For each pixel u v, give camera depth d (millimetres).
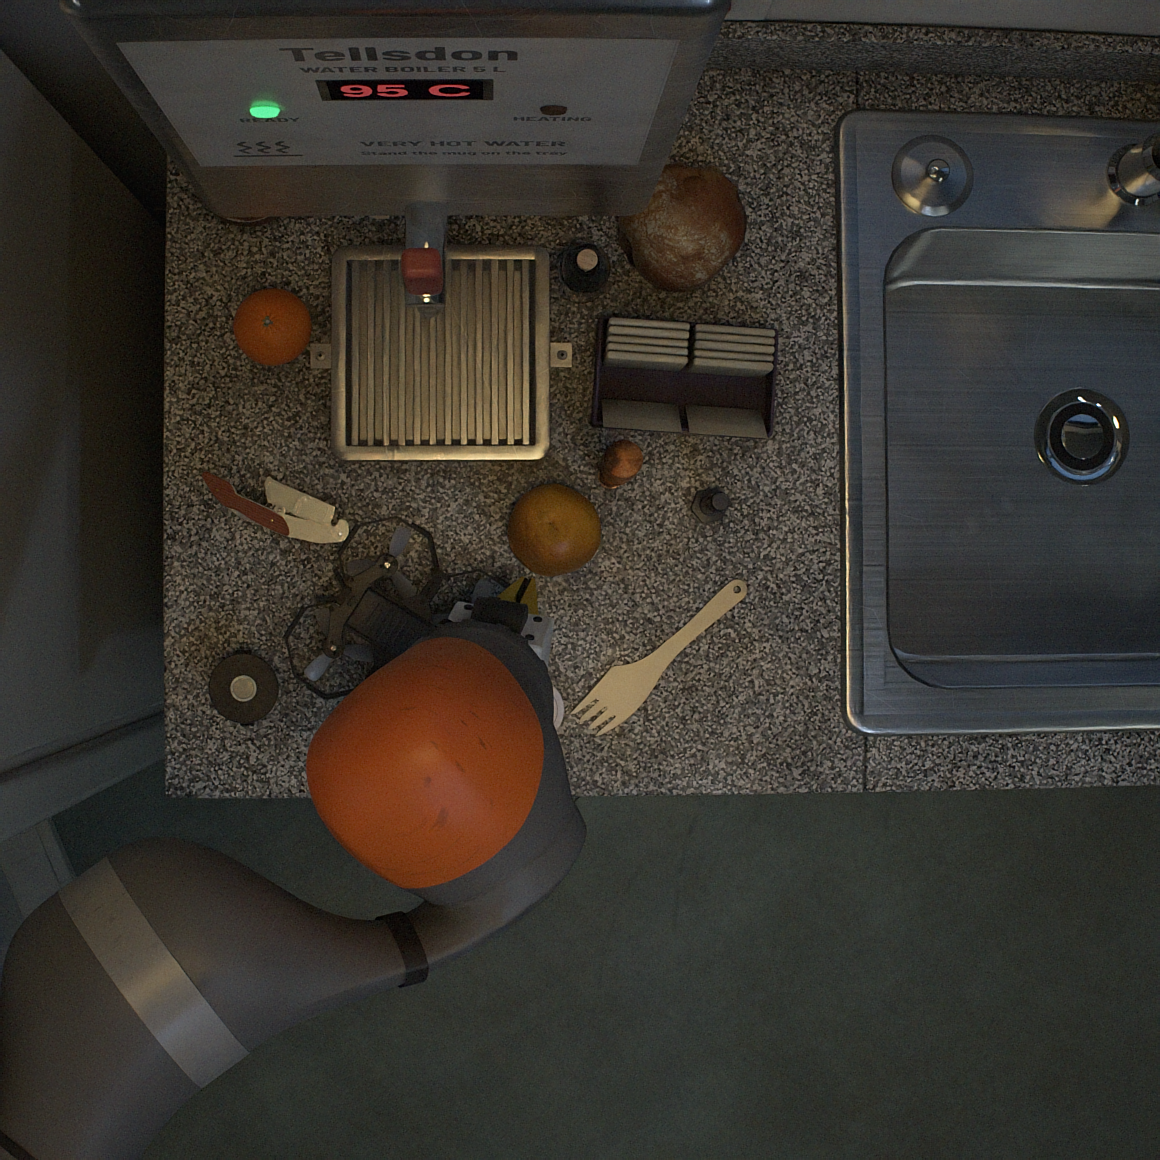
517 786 1047
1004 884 2452
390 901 2416
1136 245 1591
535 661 1167
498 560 1528
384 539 1524
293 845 2411
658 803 2433
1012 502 1720
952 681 1574
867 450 1540
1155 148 1531
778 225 1542
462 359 1504
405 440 1502
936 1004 2447
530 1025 2422
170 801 2405
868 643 1539
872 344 1542
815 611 1539
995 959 2451
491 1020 2420
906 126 1544
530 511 1452
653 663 1531
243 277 1521
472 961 2420
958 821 2451
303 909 1063
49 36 1470
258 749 1518
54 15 1414
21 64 1548
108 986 987
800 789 1537
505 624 1236
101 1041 985
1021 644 1719
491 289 1506
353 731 1031
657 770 1532
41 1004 992
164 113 926
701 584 1535
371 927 1085
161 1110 1015
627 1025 2428
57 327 1597
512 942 2422
